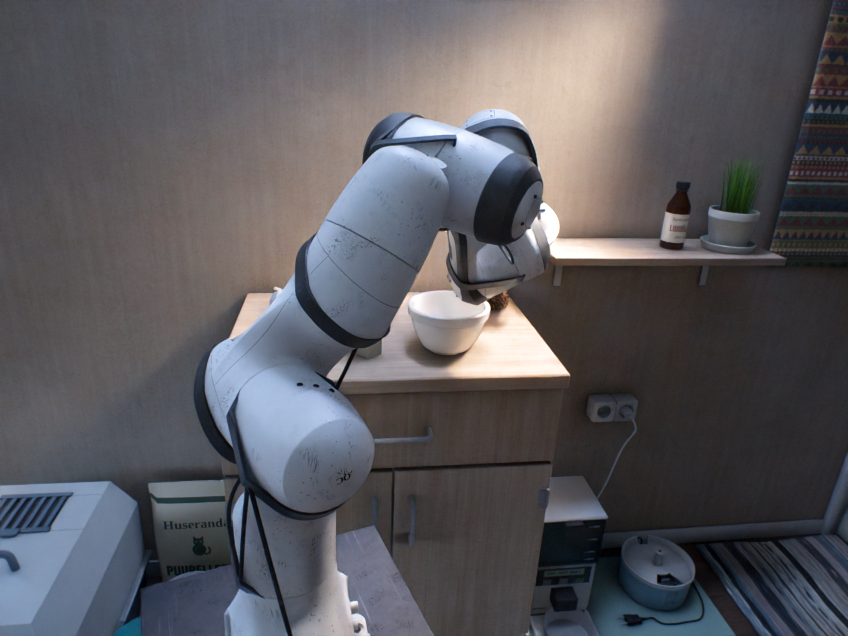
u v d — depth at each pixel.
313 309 0.561
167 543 1.534
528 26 1.295
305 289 0.560
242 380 0.581
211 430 0.610
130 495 1.603
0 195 1.287
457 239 0.886
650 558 1.729
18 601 1.134
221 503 1.535
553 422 1.153
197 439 1.565
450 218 0.658
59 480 1.559
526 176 0.624
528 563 1.280
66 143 1.266
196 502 1.528
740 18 1.343
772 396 1.749
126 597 1.465
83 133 1.263
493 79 1.326
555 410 1.144
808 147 1.455
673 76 1.373
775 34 1.366
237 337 0.629
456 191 0.635
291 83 1.278
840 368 1.743
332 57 1.269
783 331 1.670
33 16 1.174
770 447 1.820
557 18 1.296
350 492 0.532
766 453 1.827
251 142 1.312
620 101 1.379
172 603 0.787
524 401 1.128
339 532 1.187
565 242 1.440
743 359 1.688
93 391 1.480
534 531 1.249
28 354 1.425
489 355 1.158
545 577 1.573
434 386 1.069
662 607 1.650
